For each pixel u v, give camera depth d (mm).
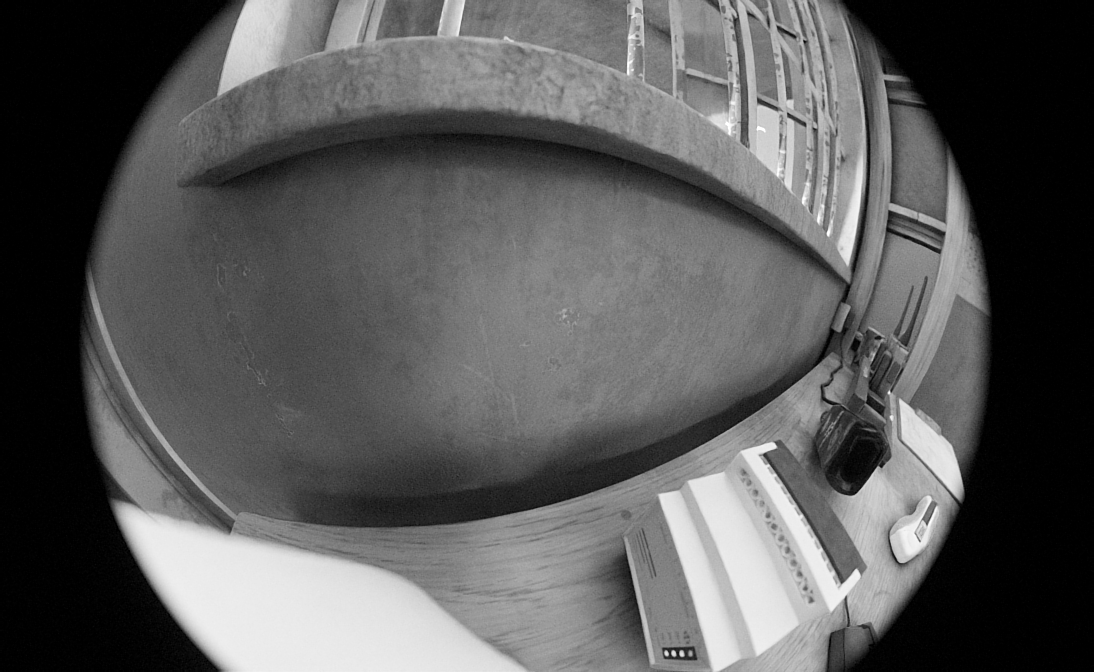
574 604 79
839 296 339
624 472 233
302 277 75
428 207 82
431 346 108
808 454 141
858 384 154
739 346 197
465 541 108
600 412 166
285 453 106
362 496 143
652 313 139
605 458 202
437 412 126
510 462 164
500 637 62
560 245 104
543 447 166
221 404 75
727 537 51
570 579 92
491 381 127
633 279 124
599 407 163
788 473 56
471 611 73
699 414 230
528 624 70
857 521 60
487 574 92
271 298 72
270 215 58
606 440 187
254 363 78
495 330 114
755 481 59
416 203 79
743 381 241
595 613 74
